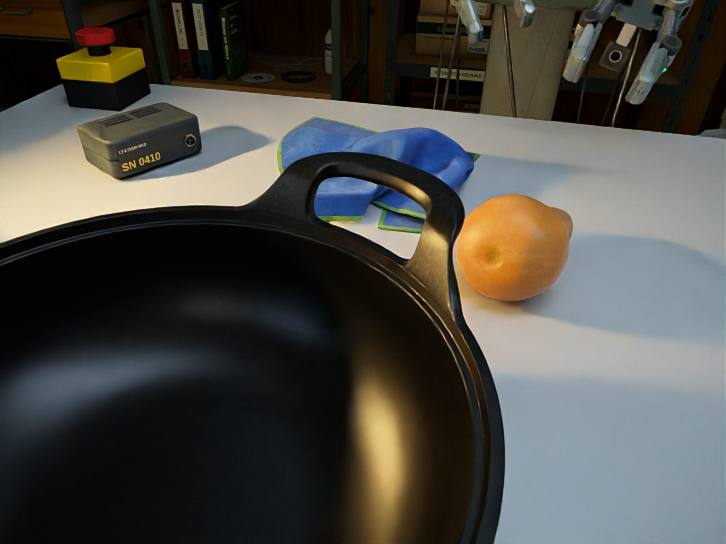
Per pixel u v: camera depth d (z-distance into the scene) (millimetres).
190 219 282
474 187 480
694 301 355
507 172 506
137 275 285
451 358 208
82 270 272
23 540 213
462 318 213
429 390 226
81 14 1558
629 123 2049
